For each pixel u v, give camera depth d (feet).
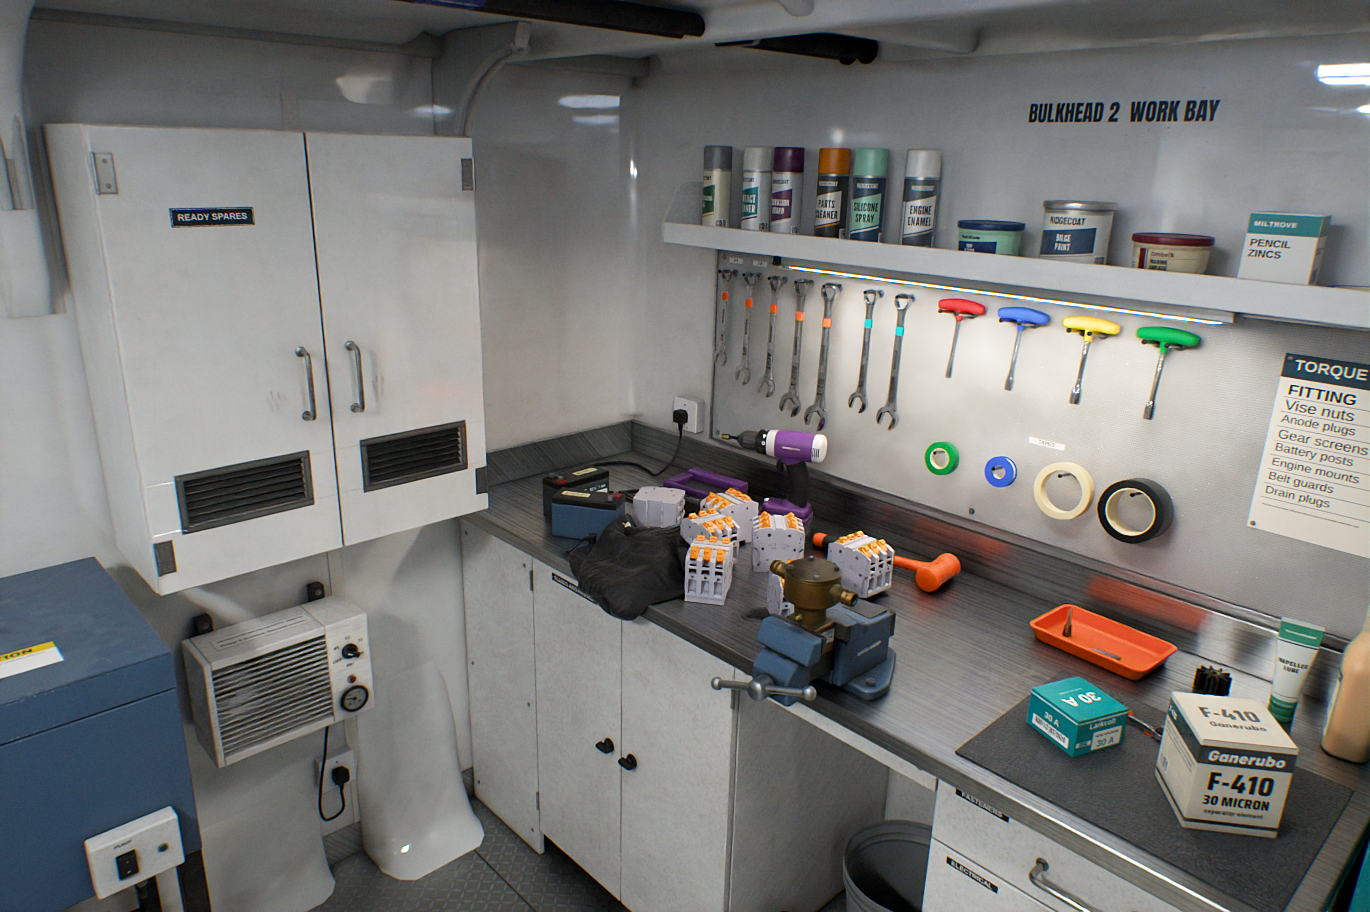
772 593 5.652
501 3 4.317
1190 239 4.593
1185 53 4.870
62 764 4.411
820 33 5.850
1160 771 4.229
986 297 5.884
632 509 7.366
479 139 7.044
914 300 6.261
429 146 5.789
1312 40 4.469
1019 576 6.103
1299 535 4.861
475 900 7.353
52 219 5.339
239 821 7.022
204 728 6.304
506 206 7.340
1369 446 4.564
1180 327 5.089
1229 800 3.885
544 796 7.585
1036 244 5.647
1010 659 5.281
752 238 6.412
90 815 4.555
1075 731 4.369
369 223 5.645
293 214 5.328
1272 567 5.035
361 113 6.394
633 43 5.615
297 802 7.320
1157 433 5.286
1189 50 4.854
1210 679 4.963
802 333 7.027
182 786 4.837
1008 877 4.412
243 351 5.319
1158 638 5.350
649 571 6.049
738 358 7.636
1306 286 4.120
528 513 7.235
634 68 7.644
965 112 5.813
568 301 7.971
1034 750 4.453
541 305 7.791
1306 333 4.667
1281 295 4.194
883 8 4.351
